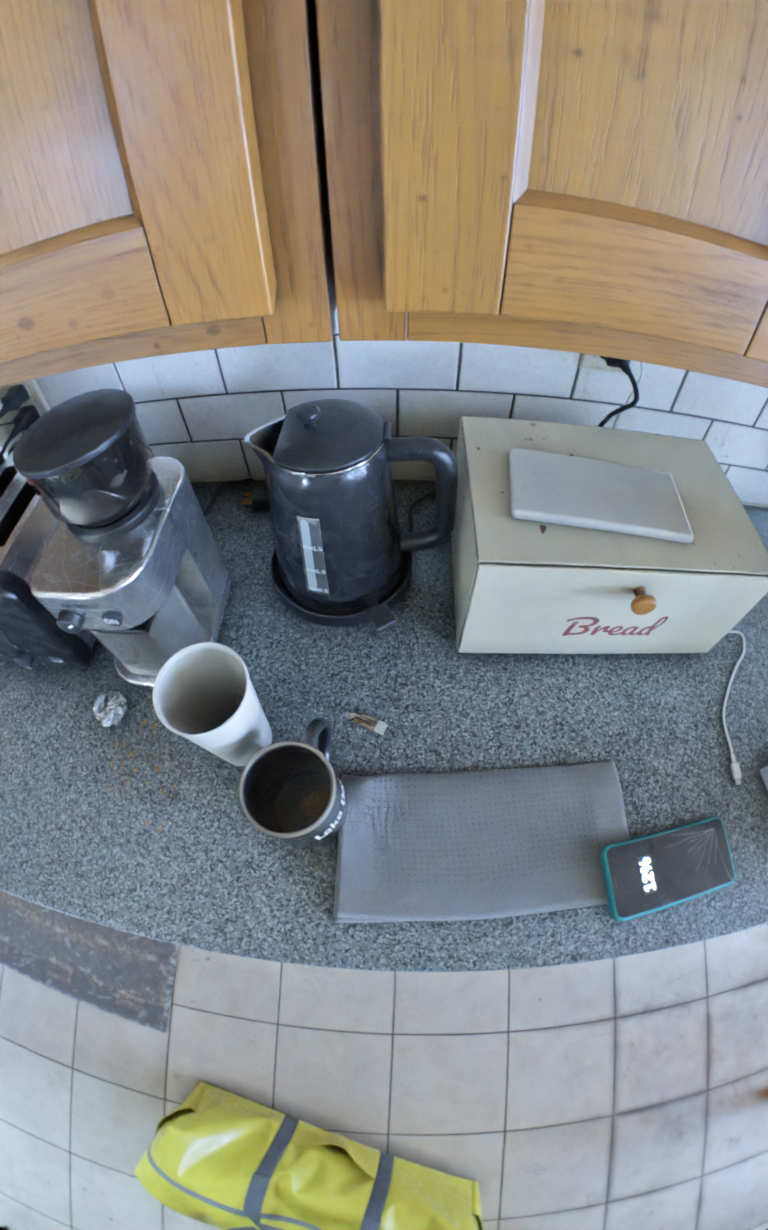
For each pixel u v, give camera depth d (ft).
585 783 1.451
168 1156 1.673
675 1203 1.672
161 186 0.494
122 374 1.820
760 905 1.160
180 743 1.584
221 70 0.365
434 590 1.951
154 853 1.355
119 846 1.359
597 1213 1.776
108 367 1.784
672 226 0.513
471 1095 2.672
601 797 1.416
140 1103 2.479
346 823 1.386
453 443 2.144
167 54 0.333
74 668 1.751
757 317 0.593
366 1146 2.327
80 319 0.662
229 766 1.541
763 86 0.301
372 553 1.652
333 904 1.285
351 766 1.545
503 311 0.669
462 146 0.461
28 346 0.691
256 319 0.756
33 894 1.224
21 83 0.322
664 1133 2.190
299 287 0.707
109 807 1.435
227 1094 2.527
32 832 1.354
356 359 1.800
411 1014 3.143
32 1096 2.293
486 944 1.202
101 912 1.222
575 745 1.562
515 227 0.553
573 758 1.536
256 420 2.062
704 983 3.021
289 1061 2.873
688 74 0.326
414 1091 2.718
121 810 1.432
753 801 1.380
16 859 1.288
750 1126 2.007
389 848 1.361
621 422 1.956
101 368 1.784
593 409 1.917
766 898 1.170
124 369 1.800
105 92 0.369
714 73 0.312
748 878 1.223
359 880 1.299
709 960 3.145
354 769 1.539
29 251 0.548
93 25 0.278
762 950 3.091
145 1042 2.854
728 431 1.901
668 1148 2.081
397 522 1.737
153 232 0.553
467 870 1.314
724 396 1.750
